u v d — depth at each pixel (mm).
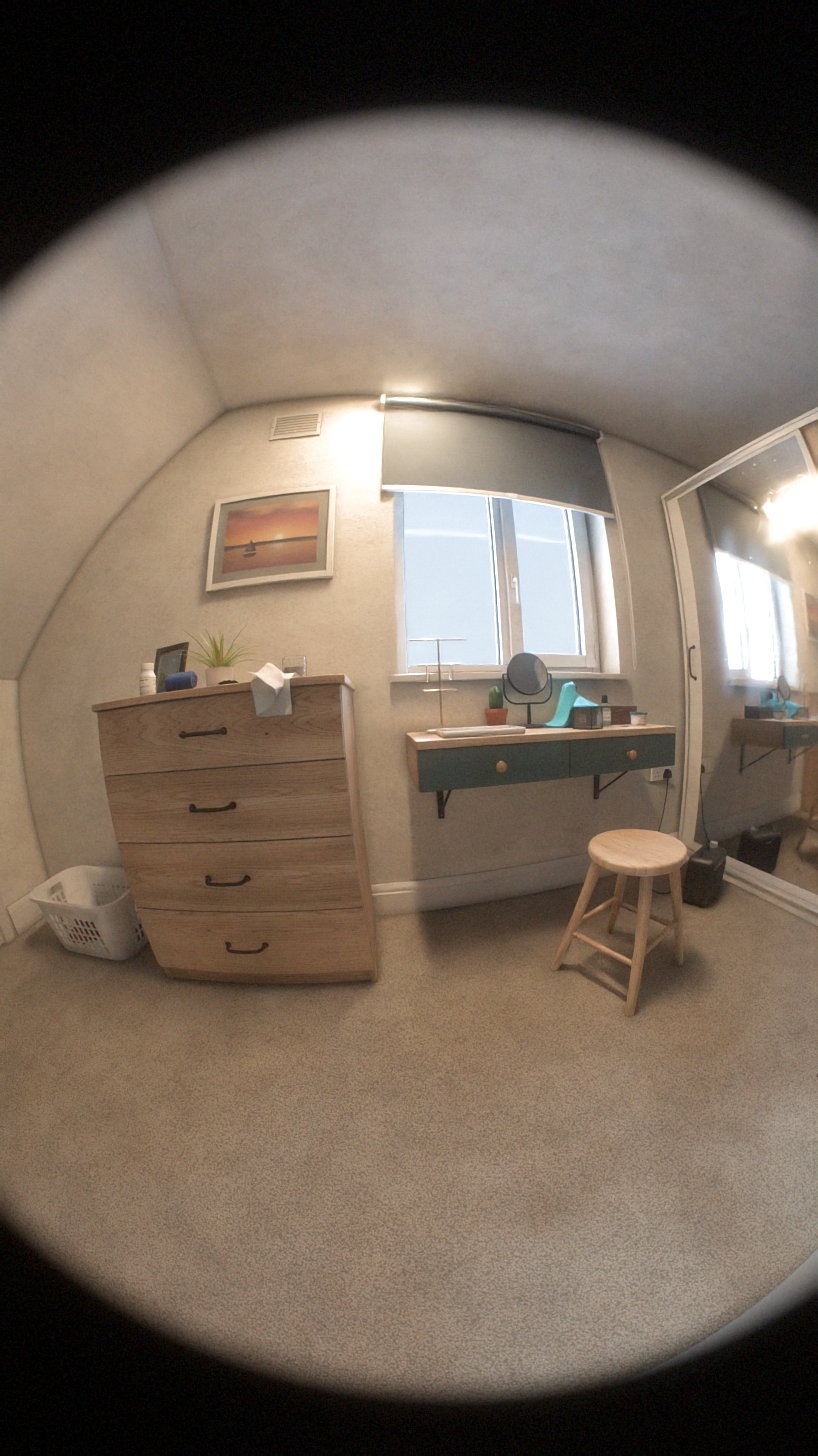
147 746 778
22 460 328
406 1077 650
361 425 1164
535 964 1076
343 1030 798
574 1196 303
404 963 1118
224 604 1170
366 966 984
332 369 929
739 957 875
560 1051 701
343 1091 591
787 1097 331
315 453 1147
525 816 1530
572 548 1602
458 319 718
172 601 1113
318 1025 806
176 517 1053
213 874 858
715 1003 722
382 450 1205
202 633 1165
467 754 1050
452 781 1050
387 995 956
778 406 742
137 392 542
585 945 1143
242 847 869
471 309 665
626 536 1480
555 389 1114
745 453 884
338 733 892
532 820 1539
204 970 875
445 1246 220
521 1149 437
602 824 1622
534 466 1327
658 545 1525
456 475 1268
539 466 1332
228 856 863
